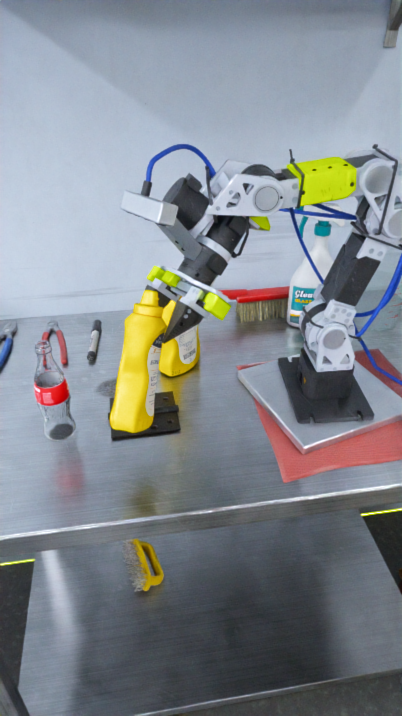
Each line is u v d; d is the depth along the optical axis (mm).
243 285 1202
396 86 1005
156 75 929
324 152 1055
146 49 904
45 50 881
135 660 1205
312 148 1047
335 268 790
